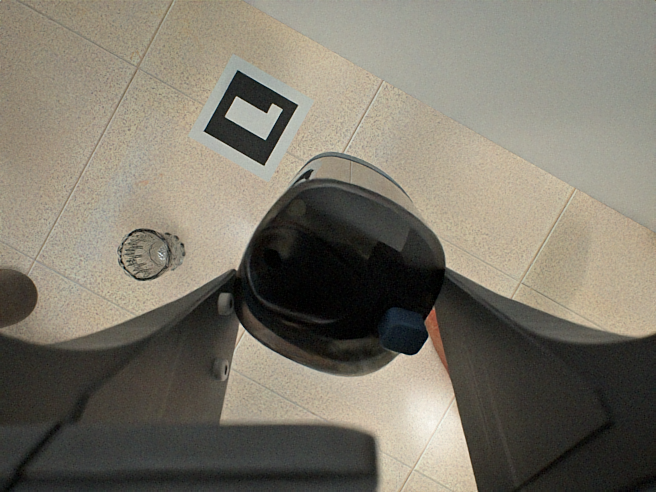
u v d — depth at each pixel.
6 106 0.488
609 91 0.297
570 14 0.250
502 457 0.101
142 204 0.490
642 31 0.235
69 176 0.490
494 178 0.486
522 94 0.358
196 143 0.487
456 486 0.499
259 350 0.495
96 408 0.068
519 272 0.490
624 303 0.490
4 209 0.492
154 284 0.494
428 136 0.485
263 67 0.484
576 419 0.070
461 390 0.128
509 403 0.095
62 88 0.486
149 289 0.494
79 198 0.491
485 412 0.110
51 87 0.486
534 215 0.487
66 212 0.491
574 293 0.490
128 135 0.488
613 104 0.308
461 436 0.497
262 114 0.485
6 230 0.493
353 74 0.483
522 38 0.292
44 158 0.489
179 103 0.486
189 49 0.484
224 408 0.498
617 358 0.060
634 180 0.397
